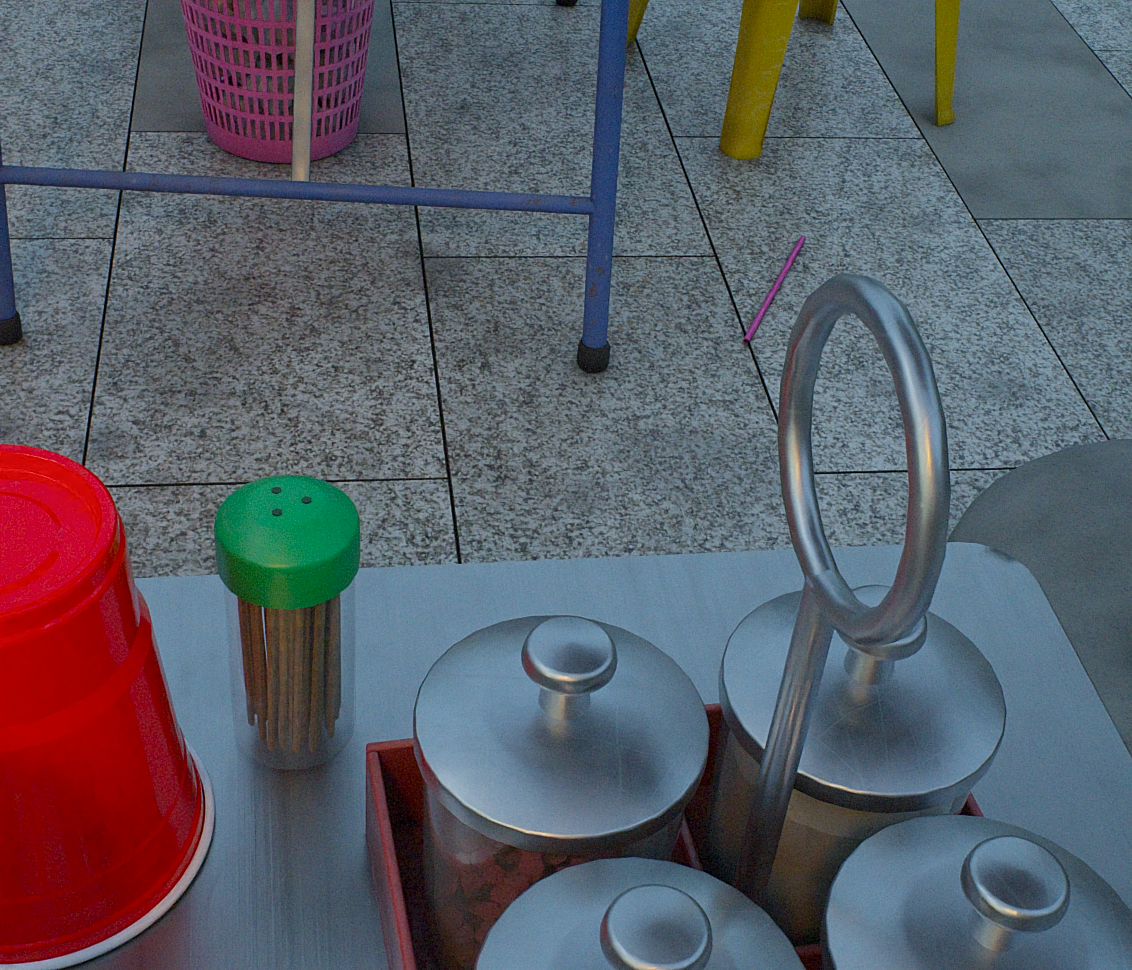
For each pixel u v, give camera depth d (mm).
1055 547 1207
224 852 444
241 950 421
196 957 419
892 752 375
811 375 314
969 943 333
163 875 427
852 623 294
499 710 373
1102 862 464
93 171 1394
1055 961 332
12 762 376
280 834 450
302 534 417
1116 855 466
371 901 435
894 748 375
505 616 521
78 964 414
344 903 434
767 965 329
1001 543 1209
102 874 408
